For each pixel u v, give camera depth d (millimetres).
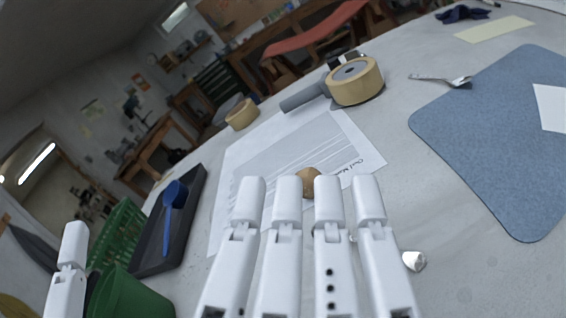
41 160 2703
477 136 194
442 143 222
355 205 102
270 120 564
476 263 130
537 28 194
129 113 2572
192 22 3125
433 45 372
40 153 2466
